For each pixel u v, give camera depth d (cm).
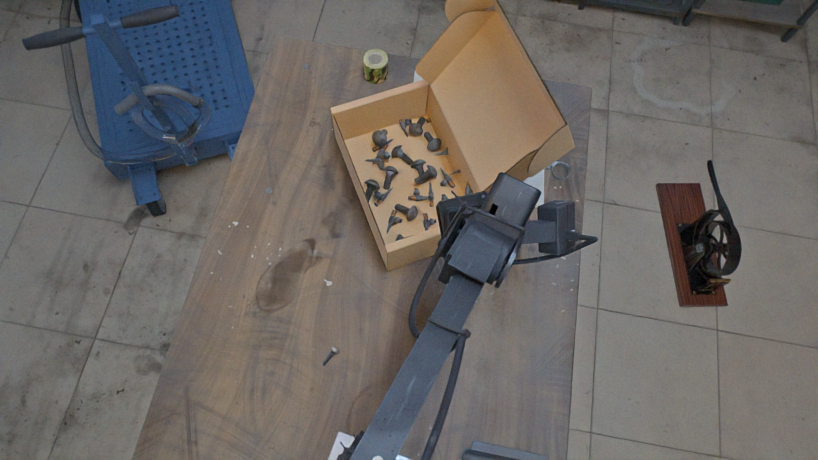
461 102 101.6
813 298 195.2
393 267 103.2
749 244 202.0
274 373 97.1
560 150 83.0
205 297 101.7
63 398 176.3
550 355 99.6
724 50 234.0
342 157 113.0
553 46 232.4
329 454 92.6
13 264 191.9
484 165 98.4
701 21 239.4
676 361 185.9
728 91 226.4
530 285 104.2
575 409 179.4
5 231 196.1
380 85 119.7
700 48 234.1
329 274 104.0
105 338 183.5
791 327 191.2
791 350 188.3
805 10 243.2
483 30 97.0
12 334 183.2
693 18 239.9
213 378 96.5
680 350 187.3
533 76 89.9
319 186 110.5
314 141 114.2
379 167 110.9
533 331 101.1
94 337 183.5
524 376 98.1
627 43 234.0
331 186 110.6
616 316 191.0
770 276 197.8
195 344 98.6
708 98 224.9
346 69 121.0
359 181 100.3
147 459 91.6
